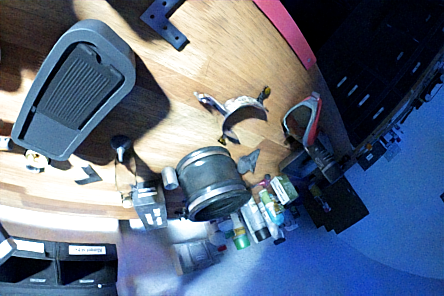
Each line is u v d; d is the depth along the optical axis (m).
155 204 0.366
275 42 0.235
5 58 0.110
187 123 0.303
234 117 0.332
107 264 0.335
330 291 0.667
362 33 1.259
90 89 0.149
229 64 0.242
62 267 0.245
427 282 0.540
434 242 0.669
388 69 0.959
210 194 0.305
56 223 0.364
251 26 0.206
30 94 0.118
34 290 0.196
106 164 0.306
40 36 0.120
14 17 0.089
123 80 0.161
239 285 0.600
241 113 0.330
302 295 0.618
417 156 1.030
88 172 0.297
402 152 1.173
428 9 0.581
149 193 0.371
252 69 0.262
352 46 1.366
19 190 0.257
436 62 0.619
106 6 0.134
